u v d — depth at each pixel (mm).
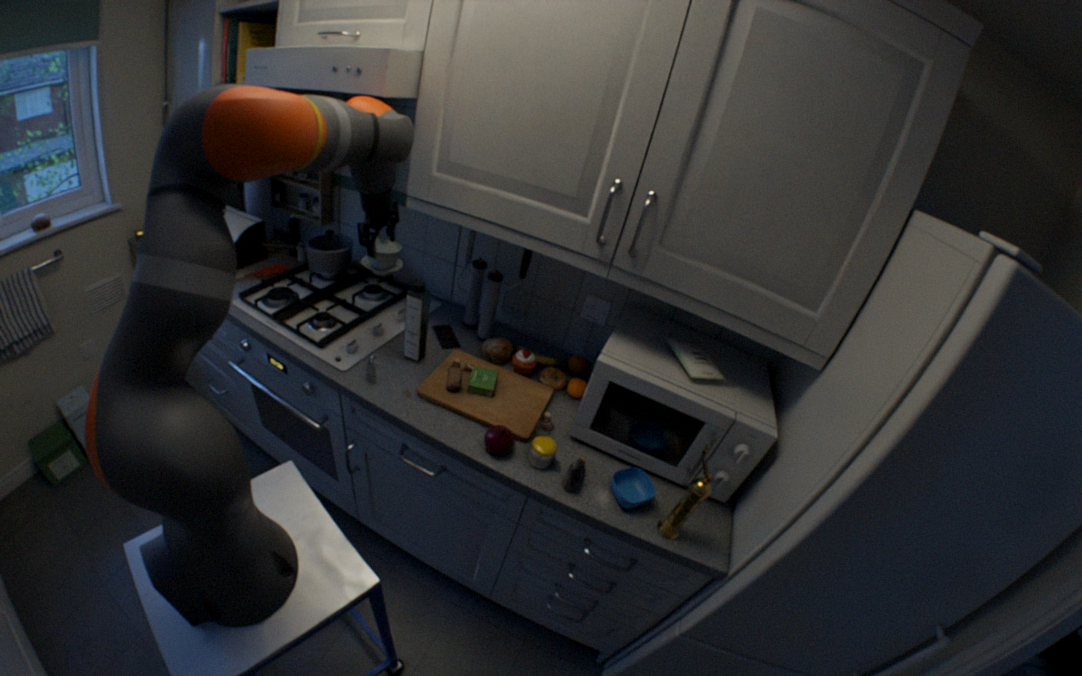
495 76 785
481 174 914
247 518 490
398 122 711
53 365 1191
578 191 844
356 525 1616
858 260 661
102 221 1251
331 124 543
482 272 1295
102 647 799
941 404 413
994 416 375
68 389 1295
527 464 977
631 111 720
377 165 777
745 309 811
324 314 1233
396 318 1334
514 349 1359
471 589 1511
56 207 1066
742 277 791
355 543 1547
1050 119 458
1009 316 322
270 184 1526
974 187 663
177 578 445
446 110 871
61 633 740
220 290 414
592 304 1291
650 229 820
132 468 325
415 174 977
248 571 516
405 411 1028
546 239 925
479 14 725
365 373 1107
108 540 1120
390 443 1107
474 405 1073
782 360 1080
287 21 884
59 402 1225
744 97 624
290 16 873
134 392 356
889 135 534
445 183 957
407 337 1155
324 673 1090
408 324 1129
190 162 379
